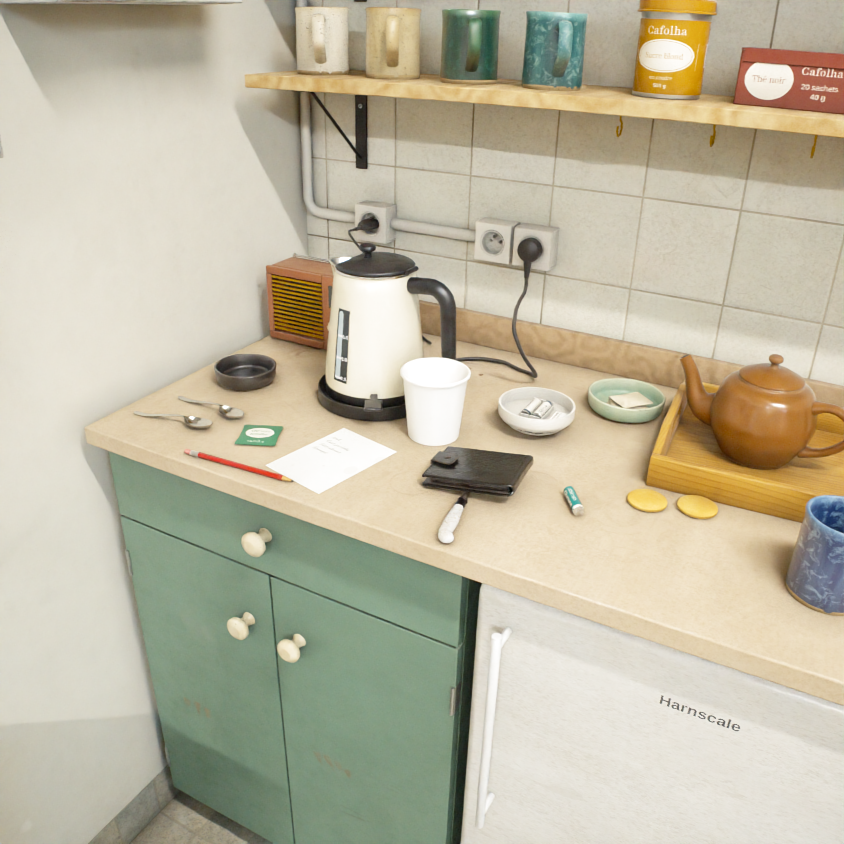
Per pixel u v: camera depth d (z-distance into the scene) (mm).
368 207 1439
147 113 1152
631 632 828
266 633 1187
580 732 956
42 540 1169
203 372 1334
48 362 1106
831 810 827
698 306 1266
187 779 1506
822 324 1186
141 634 1417
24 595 1162
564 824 1037
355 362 1166
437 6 1271
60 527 1195
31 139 997
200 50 1211
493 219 1365
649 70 1013
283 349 1432
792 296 1191
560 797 1019
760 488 977
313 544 1056
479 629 969
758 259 1194
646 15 997
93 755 1374
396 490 1020
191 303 1333
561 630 906
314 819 1341
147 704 1477
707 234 1215
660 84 1011
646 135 1200
